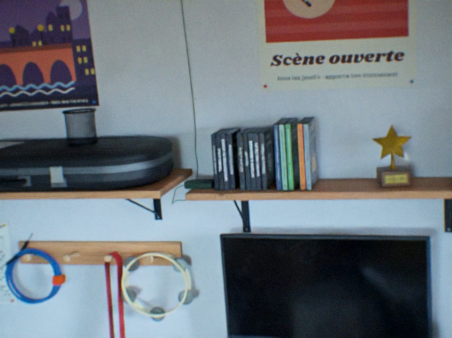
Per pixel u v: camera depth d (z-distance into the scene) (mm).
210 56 2159
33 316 2474
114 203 2323
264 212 2217
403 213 2123
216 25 2136
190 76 2181
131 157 1949
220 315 2318
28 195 2025
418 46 2022
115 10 2196
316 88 2106
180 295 2259
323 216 2179
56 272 2341
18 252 2377
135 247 2318
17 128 2347
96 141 2120
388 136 1984
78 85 2269
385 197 1934
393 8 2015
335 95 2099
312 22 2072
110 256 2259
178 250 2287
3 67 2314
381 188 1970
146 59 2205
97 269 2384
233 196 2029
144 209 2304
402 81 2049
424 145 2071
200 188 2111
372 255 2020
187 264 2254
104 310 2409
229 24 2127
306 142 1974
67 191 2001
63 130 2313
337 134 2121
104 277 2384
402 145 1988
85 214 2354
